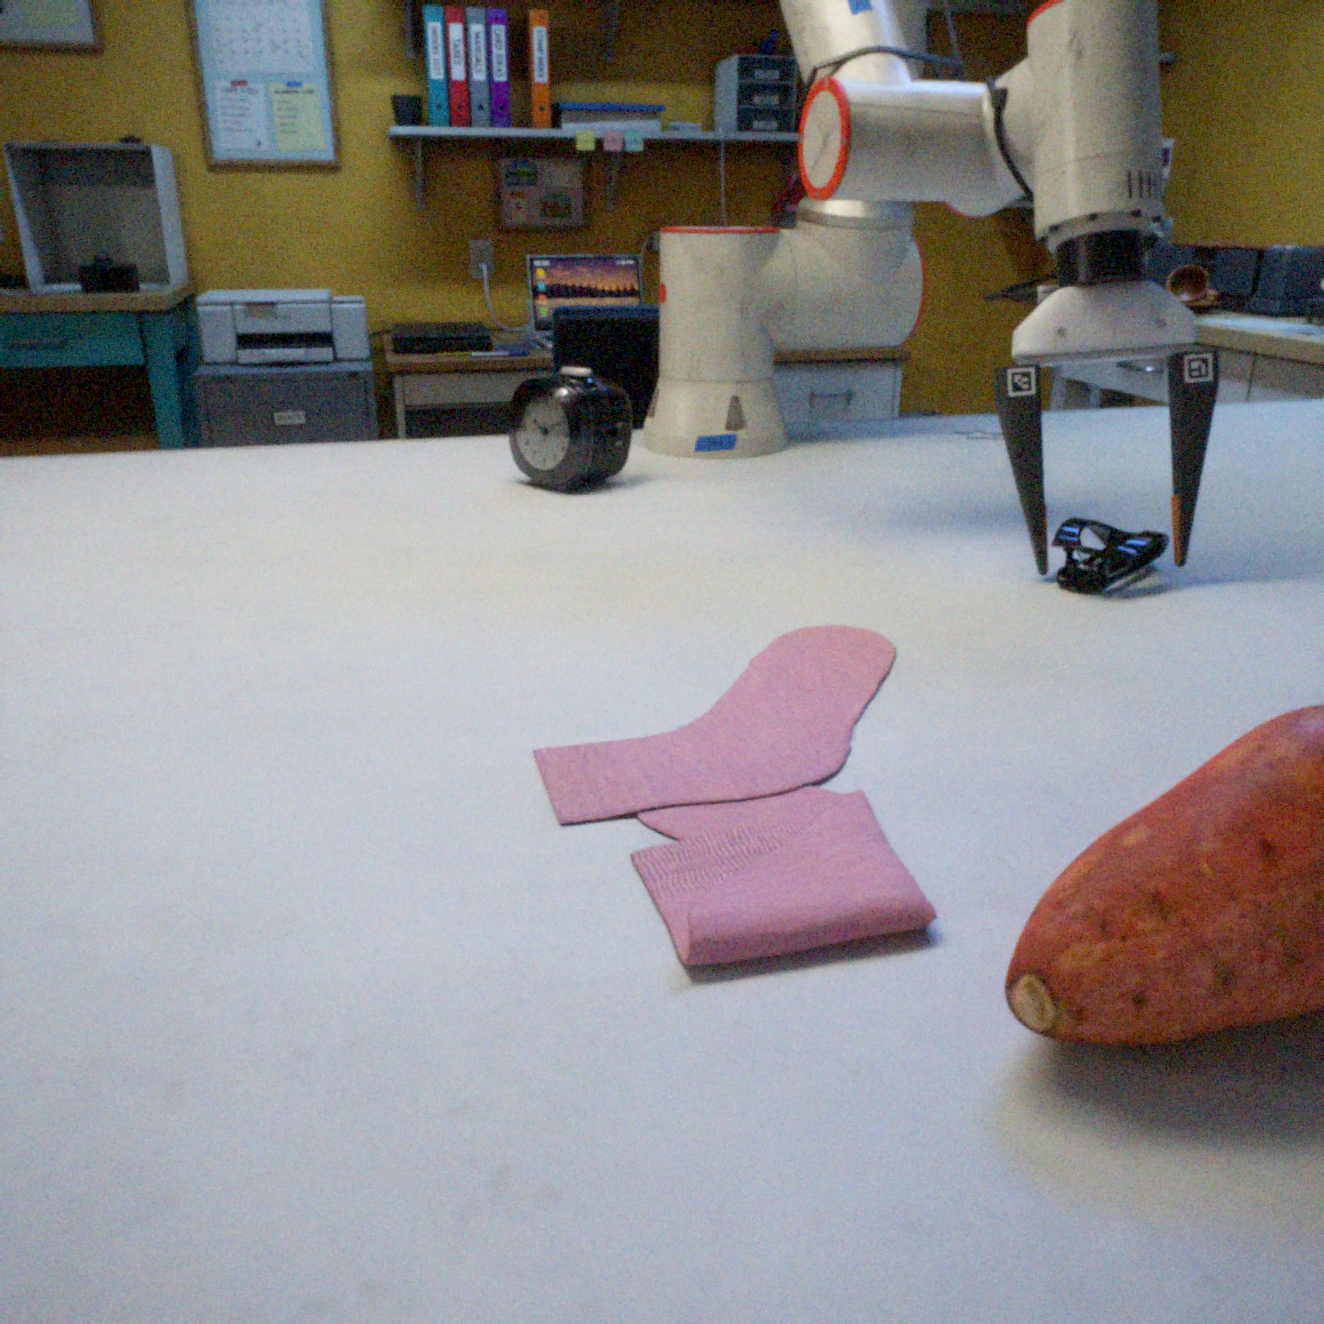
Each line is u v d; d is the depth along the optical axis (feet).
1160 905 1.082
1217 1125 1.065
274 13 10.415
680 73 11.420
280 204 11.011
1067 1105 1.087
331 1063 1.136
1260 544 2.866
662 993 1.238
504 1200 0.982
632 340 8.719
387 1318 0.878
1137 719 1.897
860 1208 0.975
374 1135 1.049
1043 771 1.723
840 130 2.585
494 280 11.707
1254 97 9.686
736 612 2.379
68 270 10.698
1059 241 2.489
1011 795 1.653
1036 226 2.528
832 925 1.293
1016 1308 0.888
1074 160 2.406
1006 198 2.818
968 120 2.638
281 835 1.541
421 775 1.702
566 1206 0.976
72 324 9.303
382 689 1.999
